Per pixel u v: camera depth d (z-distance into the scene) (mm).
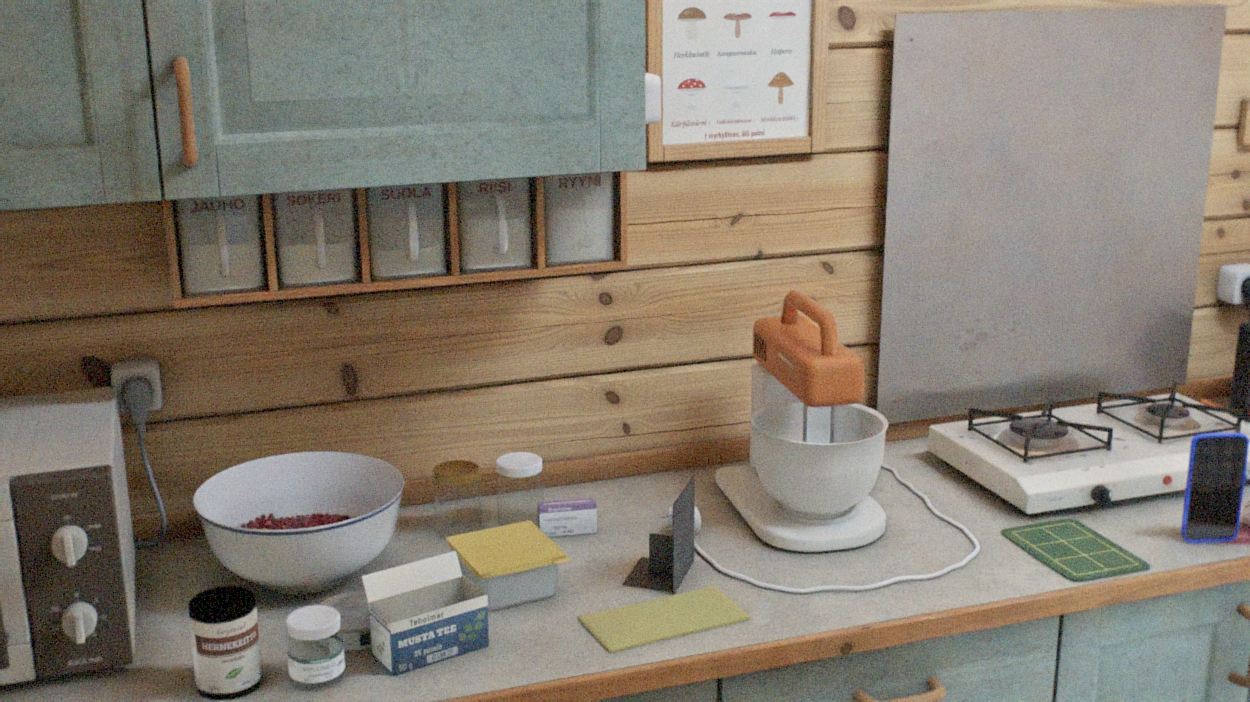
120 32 1539
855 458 1920
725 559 1933
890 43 2203
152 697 1593
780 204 2210
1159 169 2391
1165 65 2339
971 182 2277
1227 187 2485
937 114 2224
